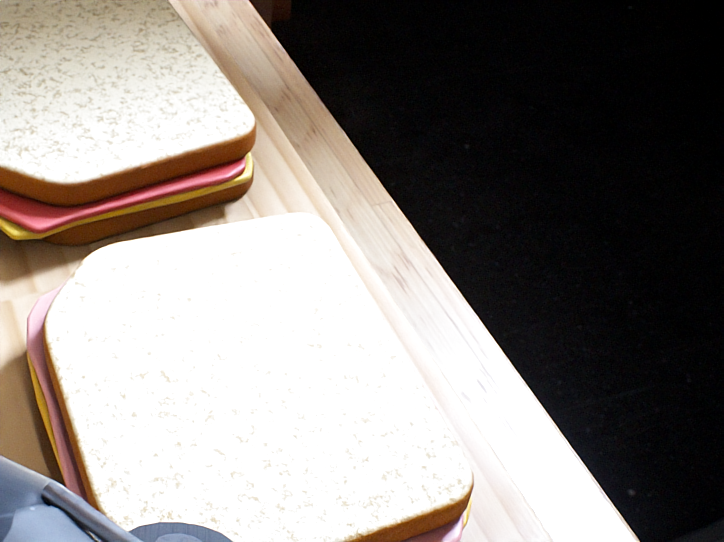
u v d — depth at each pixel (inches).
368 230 17.84
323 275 14.38
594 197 74.04
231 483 12.07
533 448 14.98
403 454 12.47
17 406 14.21
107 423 12.54
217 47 20.11
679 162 77.19
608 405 61.58
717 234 72.12
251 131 16.51
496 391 15.65
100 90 16.91
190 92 17.00
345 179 18.70
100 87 16.96
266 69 20.81
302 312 13.91
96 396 12.80
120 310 13.76
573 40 87.30
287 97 20.23
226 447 12.40
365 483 12.17
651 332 65.66
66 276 15.87
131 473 12.09
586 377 62.92
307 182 17.62
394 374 13.28
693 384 63.00
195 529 6.28
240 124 16.51
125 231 16.49
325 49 84.51
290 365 13.29
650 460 59.09
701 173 76.47
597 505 14.40
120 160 15.78
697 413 61.53
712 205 74.14
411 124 78.53
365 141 76.89
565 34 87.85
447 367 15.91
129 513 11.73
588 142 78.21
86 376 13.00
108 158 15.79
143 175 15.91
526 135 78.38
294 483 12.11
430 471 12.32
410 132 77.88
